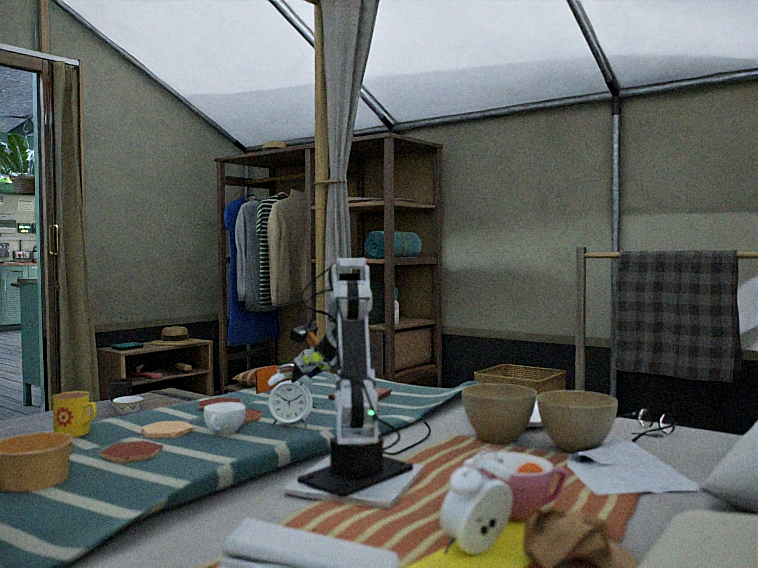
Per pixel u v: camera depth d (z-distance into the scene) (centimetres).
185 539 105.8
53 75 365.6
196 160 462.3
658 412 318.5
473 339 380.0
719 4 260.8
